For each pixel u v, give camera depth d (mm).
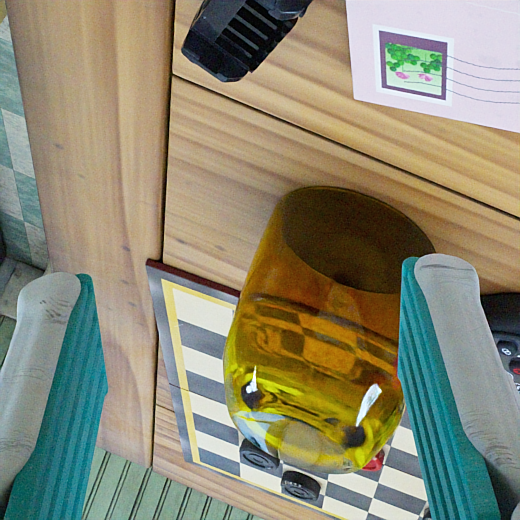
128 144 420
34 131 440
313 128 363
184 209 448
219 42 322
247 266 471
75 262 542
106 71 381
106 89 391
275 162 390
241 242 454
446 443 143
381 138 353
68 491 154
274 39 303
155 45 357
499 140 331
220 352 560
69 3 355
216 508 2467
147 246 493
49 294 170
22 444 142
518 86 292
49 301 168
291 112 360
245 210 429
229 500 830
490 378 150
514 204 356
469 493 133
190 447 732
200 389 622
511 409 145
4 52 1850
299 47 329
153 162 424
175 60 360
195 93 372
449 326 159
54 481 144
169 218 460
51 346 160
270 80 349
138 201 458
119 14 350
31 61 395
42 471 140
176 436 736
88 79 390
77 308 169
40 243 2509
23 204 2358
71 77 394
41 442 144
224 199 428
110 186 456
